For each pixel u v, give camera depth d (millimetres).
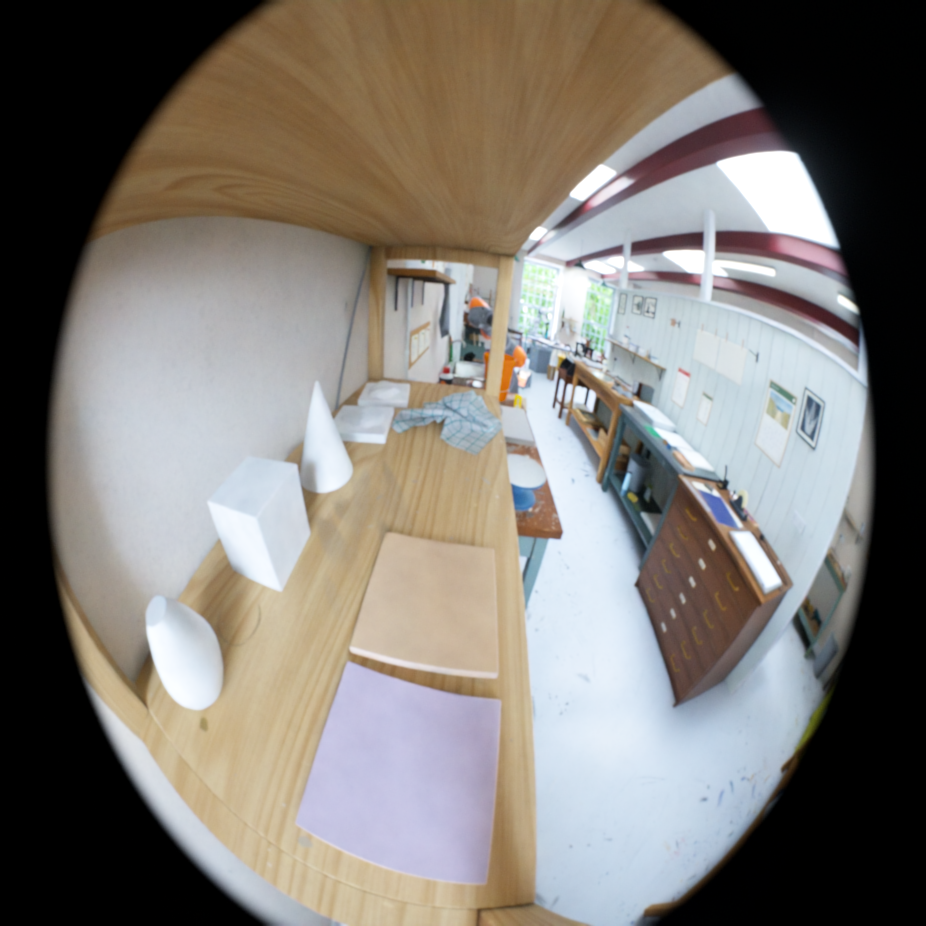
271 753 109
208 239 157
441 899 55
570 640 1482
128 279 61
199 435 214
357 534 309
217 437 248
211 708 107
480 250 609
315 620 213
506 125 106
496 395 768
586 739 980
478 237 462
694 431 1902
